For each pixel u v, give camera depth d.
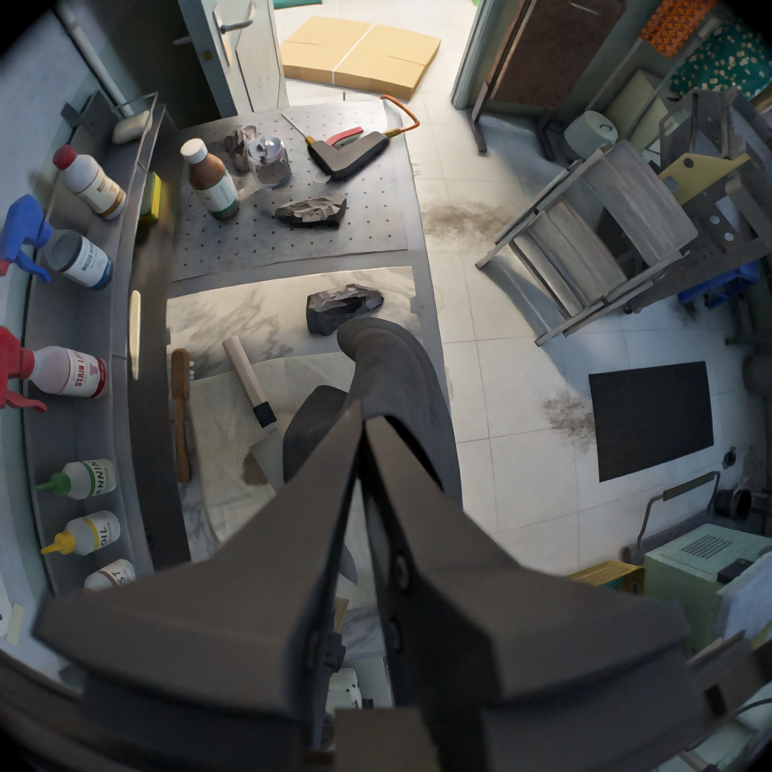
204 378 0.458
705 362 1.575
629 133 1.317
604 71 1.138
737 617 0.574
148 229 0.477
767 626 0.583
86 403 0.373
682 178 0.748
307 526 0.053
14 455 0.263
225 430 0.456
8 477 0.247
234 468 0.453
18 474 0.264
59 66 0.216
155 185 0.461
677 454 1.507
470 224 1.488
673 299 1.584
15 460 0.263
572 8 0.696
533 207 1.149
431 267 1.453
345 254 0.500
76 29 0.194
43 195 0.289
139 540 0.367
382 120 0.526
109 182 0.345
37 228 0.233
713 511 1.439
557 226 1.158
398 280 0.494
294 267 0.494
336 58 1.408
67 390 0.301
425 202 1.477
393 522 0.060
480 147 1.493
